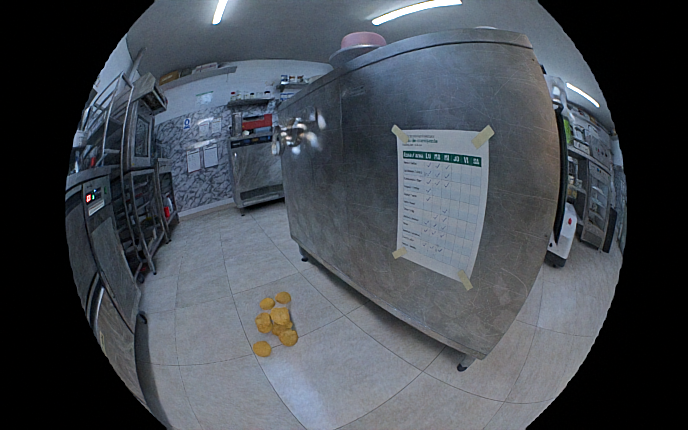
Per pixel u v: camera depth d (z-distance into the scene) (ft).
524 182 0.683
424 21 4.103
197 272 3.229
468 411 0.558
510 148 0.712
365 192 1.777
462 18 2.855
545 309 1.243
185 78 4.499
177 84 4.519
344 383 1.392
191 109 5.791
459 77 0.808
